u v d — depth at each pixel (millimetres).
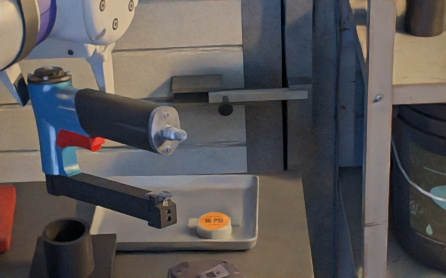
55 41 1159
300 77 2101
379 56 1661
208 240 1633
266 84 2141
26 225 1721
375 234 1824
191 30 2084
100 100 1184
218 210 1726
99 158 2222
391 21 1633
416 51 1775
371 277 1867
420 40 1806
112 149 2217
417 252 2019
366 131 1727
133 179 1783
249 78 2134
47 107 1245
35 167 2231
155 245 1641
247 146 2210
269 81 2138
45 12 900
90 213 1740
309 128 2157
